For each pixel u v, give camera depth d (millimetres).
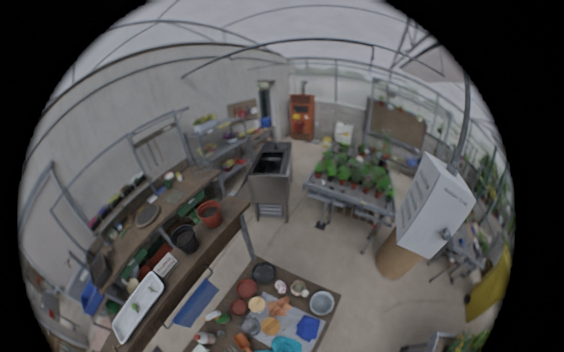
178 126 1739
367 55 1585
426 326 929
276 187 1907
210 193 3116
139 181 1457
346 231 2175
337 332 1293
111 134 1038
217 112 2384
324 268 1840
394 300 1358
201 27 939
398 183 2908
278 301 909
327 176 1809
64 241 704
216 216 516
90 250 1087
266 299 933
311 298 851
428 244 301
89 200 1054
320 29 1139
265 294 956
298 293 863
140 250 1313
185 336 1358
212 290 642
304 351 681
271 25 1222
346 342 1191
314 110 3994
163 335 1330
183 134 1943
